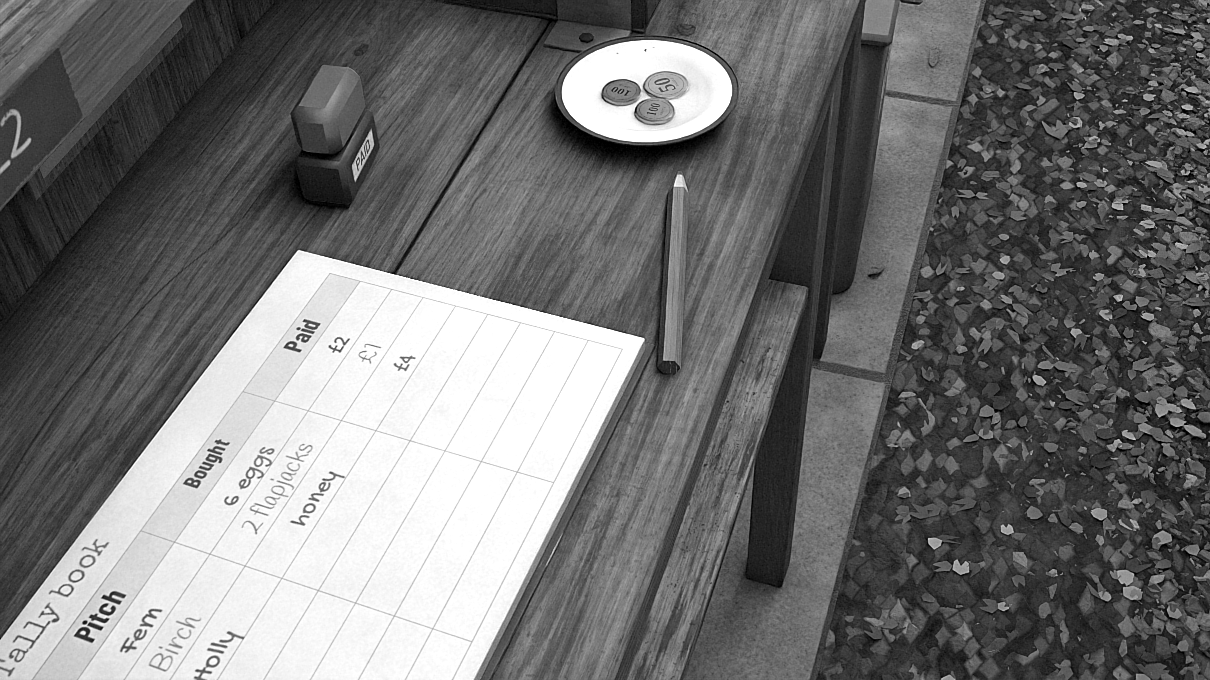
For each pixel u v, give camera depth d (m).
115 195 0.812
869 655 1.610
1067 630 1.622
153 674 0.582
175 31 0.839
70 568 0.620
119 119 0.815
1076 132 2.253
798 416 1.445
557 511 0.634
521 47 0.899
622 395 0.690
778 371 1.239
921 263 2.054
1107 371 1.897
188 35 0.865
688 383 0.697
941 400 1.872
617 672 0.591
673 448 0.668
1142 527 1.720
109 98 0.790
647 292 0.742
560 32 0.904
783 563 1.636
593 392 0.682
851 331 1.960
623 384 0.687
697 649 1.620
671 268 0.739
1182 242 2.069
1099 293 1.996
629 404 0.688
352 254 0.770
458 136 0.838
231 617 0.600
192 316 0.741
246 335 0.716
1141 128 2.256
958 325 1.966
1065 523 1.724
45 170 0.749
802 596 1.665
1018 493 1.761
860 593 1.668
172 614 0.602
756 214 0.781
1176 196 2.140
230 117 0.859
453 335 0.711
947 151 2.226
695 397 0.690
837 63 0.885
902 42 2.432
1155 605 1.642
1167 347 1.925
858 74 1.727
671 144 0.826
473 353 0.702
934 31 2.452
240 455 0.662
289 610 0.602
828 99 0.880
